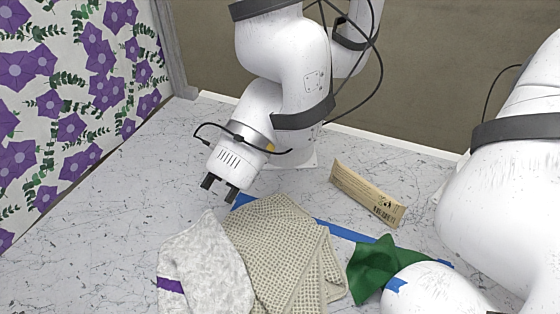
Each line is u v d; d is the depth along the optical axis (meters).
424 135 1.307
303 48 0.375
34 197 0.602
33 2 0.513
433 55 1.097
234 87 1.468
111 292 0.524
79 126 0.652
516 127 0.238
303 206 0.646
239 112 0.462
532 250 0.210
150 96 0.825
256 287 0.509
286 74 0.389
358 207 0.647
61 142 0.626
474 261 0.249
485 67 1.069
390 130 1.344
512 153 0.236
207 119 0.826
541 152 0.226
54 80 0.579
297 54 0.376
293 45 0.375
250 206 0.630
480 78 1.096
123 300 0.515
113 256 0.566
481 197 0.241
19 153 0.557
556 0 0.903
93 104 0.663
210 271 0.512
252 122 0.451
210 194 0.662
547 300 0.199
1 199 0.543
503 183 0.234
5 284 0.530
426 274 0.265
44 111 0.578
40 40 0.539
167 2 0.728
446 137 1.281
